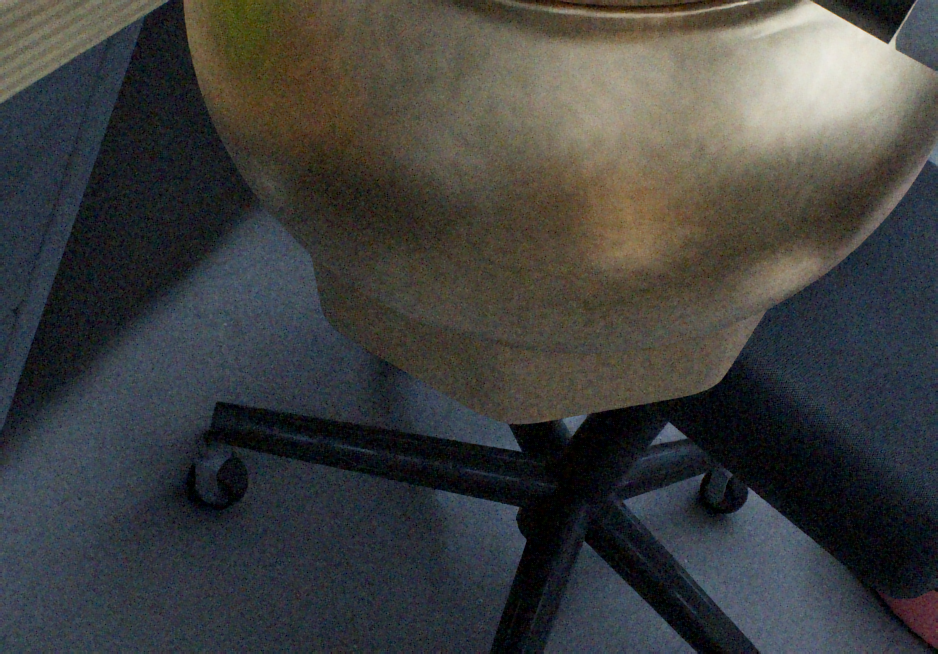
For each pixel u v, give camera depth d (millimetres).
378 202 77
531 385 97
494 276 78
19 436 1091
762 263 79
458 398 102
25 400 1119
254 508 1145
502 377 96
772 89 73
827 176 76
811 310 843
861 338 846
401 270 80
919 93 79
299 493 1179
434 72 72
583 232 75
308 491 1185
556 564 1063
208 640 1036
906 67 77
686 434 800
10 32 231
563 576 1064
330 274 99
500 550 1237
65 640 983
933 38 52
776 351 792
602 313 80
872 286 901
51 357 1164
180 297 1285
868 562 764
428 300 82
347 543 1163
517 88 71
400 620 1130
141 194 1364
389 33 73
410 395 1330
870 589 1433
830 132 75
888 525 752
